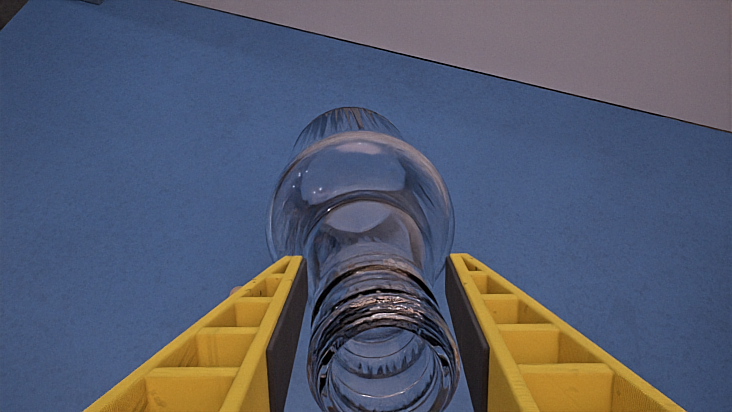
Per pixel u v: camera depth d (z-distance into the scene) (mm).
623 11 583
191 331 105
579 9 594
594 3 585
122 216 560
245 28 707
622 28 597
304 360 495
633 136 648
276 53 687
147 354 490
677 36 588
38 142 601
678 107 652
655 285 550
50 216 555
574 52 634
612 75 643
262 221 565
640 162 628
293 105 646
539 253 562
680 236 581
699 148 643
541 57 650
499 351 95
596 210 592
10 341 490
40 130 609
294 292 128
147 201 570
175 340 102
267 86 659
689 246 575
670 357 513
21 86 640
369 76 675
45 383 473
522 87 679
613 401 89
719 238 582
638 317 532
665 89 639
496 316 120
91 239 545
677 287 550
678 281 554
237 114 635
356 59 689
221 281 529
